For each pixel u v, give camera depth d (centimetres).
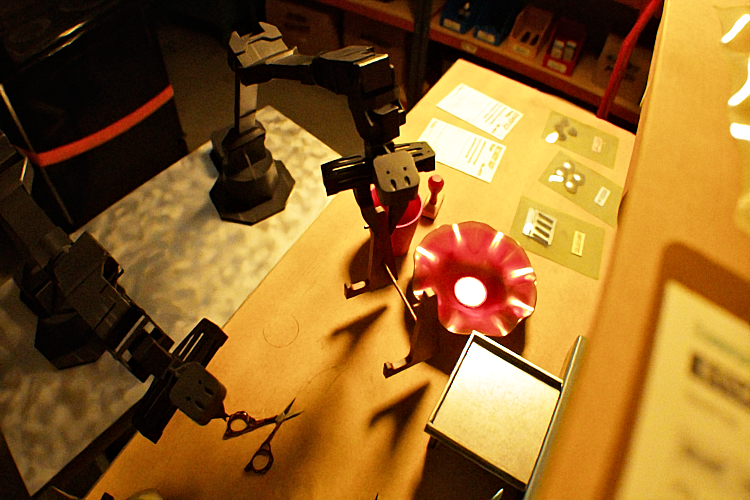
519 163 105.8
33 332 84.4
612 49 182.1
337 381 72.1
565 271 87.5
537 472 58.4
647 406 15.7
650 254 20.8
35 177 154.8
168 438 64.6
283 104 267.7
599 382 16.8
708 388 16.2
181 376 46.3
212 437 65.3
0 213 49.0
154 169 199.1
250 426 66.3
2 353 80.9
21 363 80.1
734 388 16.2
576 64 206.6
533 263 88.2
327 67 57.1
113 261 49.4
